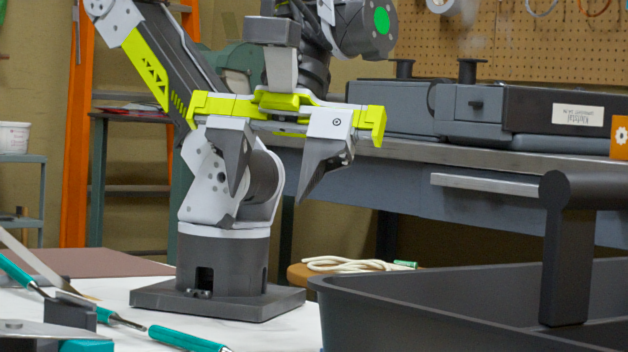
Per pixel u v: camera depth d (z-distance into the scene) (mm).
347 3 1145
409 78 3151
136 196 4038
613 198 702
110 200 4335
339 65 3998
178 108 1259
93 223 3757
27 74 4084
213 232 1223
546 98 2475
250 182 1220
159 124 4437
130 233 4400
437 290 828
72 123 3968
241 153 1146
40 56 4108
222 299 1214
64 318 942
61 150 4193
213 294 1227
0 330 797
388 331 694
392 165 2753
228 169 1140
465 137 2572
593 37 3190
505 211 2488
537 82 3367
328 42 1152
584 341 709
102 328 1116
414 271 815
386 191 2767
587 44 3205
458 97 2596
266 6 1096
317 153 1122
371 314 704
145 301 1222
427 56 3658
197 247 1229
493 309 863
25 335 788
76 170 3927
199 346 1016
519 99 2447
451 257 3612
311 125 1132
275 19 1076
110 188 4004
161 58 1273
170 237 3431
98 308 1135
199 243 1228
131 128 4363
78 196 3907
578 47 3228
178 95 1260
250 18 1082
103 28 1327
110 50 4279
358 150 2795
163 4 1351
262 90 1148
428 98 2731
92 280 1392
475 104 2512
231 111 1169
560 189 680
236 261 1227
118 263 1521
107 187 4012
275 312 1225
